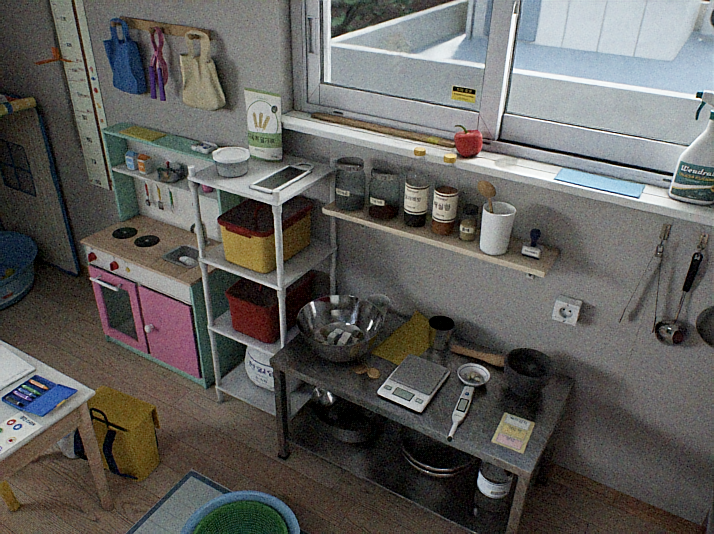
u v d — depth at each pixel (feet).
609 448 6.628
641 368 6.021
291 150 7.104
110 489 6.950
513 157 5.934
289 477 7.138
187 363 8.235
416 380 6.200
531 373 6.355
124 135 7.891
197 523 6.215
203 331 7.948
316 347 6.318
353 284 7.522
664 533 6.602
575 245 5.818
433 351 6.751
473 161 5.826
